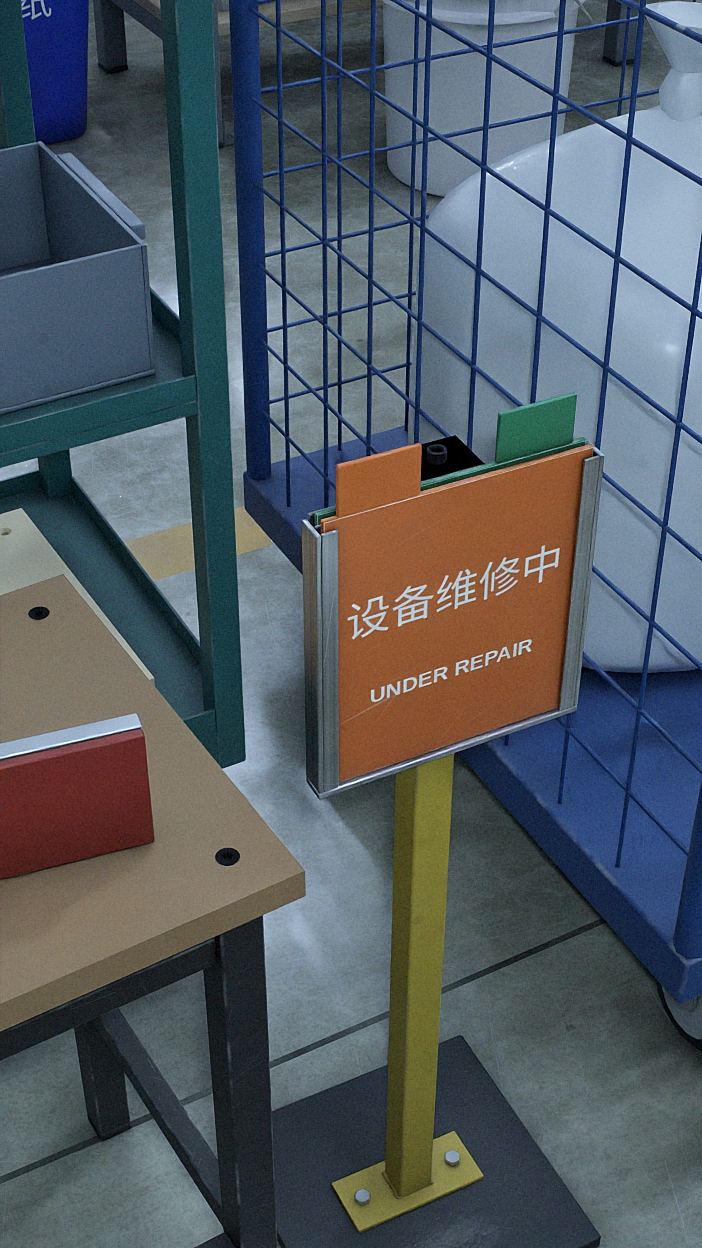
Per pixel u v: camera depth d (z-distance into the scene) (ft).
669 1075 4.371
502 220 4.276
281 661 5.647
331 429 6.752
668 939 3.994
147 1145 4.202
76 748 2.632
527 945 4.708
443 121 8.150
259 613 5.844
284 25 10.294
